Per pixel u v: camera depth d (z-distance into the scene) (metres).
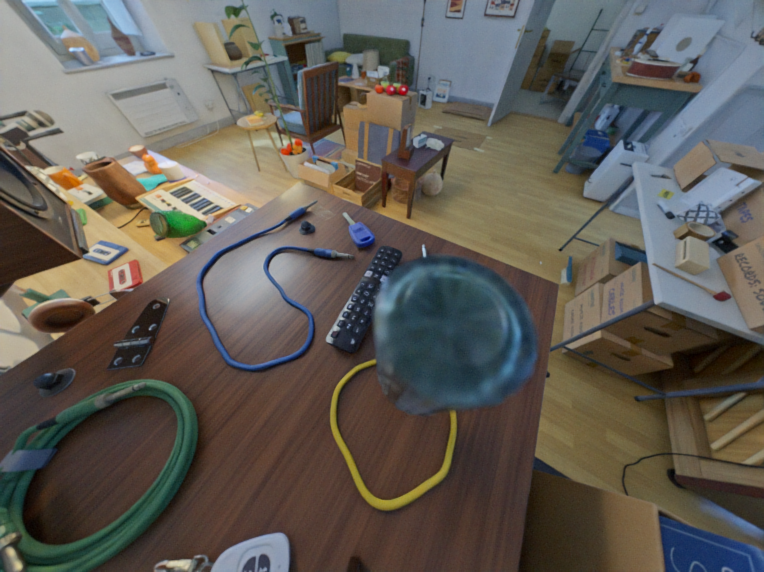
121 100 2.389
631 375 1.194
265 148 2.953
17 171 0.272
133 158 1.260
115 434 0.212
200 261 0.342
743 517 0.881
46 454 0.197
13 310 0.535
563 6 4.033
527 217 2.137
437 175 2.196
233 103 3.345
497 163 2.776
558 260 1.807
